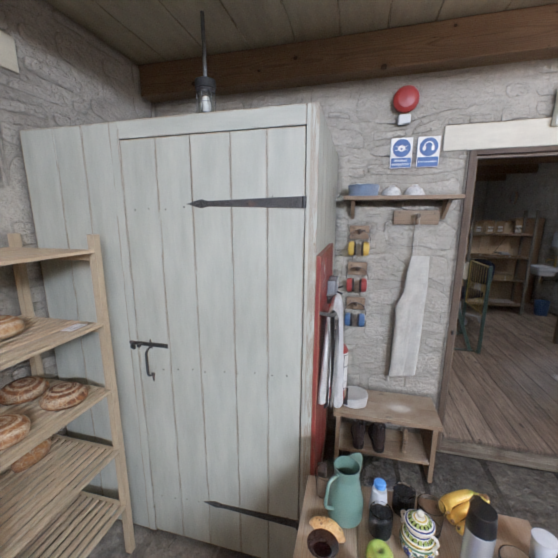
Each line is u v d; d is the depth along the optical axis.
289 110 1.162
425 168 2.056
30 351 1.115
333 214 2.023
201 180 1.307
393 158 2.081
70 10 1.680
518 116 1.873
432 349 2.287
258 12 1.695
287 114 1.167
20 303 1.520
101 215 1.472
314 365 1.350
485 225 6.032
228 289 1.377
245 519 1.623
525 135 1.880
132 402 1.661
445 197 1.878
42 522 1.191
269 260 1.302
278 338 1.364
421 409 2.198
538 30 1.670
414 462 2.137
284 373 1.392
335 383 1.368
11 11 1.453
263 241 1.292
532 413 2.875
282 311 1.334
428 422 2.059
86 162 1.434
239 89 2.195
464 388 3.292
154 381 1.589
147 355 1.516
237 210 1.293
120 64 2.106
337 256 2.315
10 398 1.332
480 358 3.980
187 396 1.555
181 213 1.361
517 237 5.938
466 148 1.969
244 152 1.237
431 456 2.087
